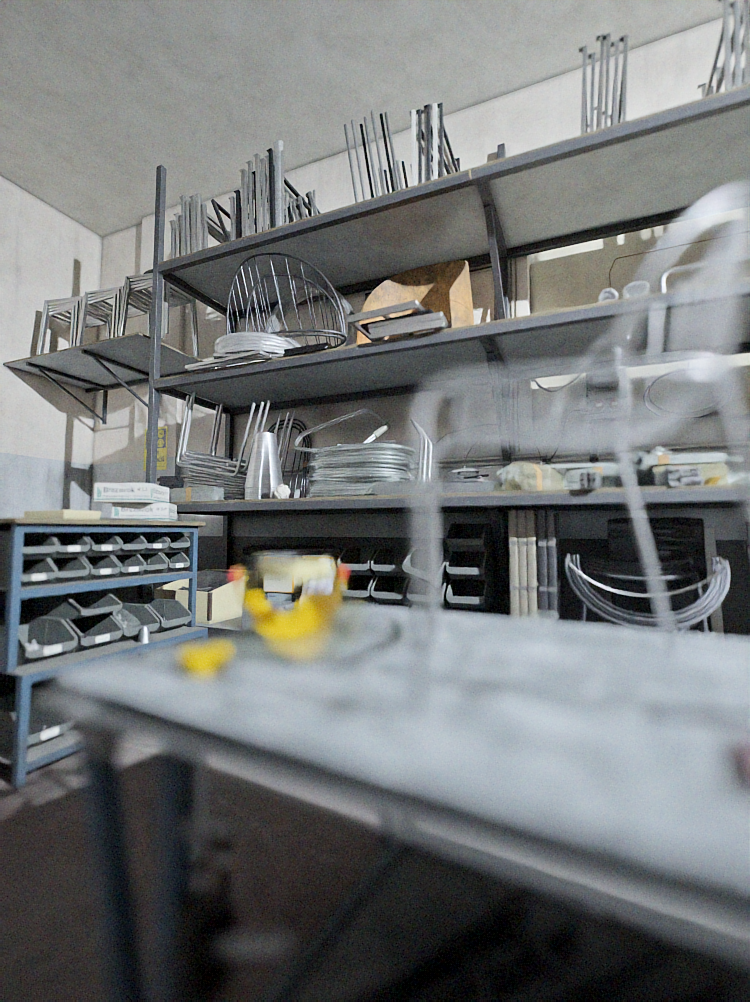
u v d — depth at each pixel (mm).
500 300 3029
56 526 2202
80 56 3079
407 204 2703
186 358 3929
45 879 1429
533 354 2830
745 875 338
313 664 870
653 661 894
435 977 905
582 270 3204
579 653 952
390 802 477
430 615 1380
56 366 4124
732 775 476
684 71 2903
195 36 2954
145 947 1196
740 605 2624
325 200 3891
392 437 3519
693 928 332
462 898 1100
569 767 491
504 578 2944
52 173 4088
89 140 3742
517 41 2981
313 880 1427
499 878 1220
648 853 366
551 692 721
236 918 742
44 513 2391
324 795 493
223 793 1900
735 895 339
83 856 1531
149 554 2875
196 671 787
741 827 392
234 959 716
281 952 651
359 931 1009
